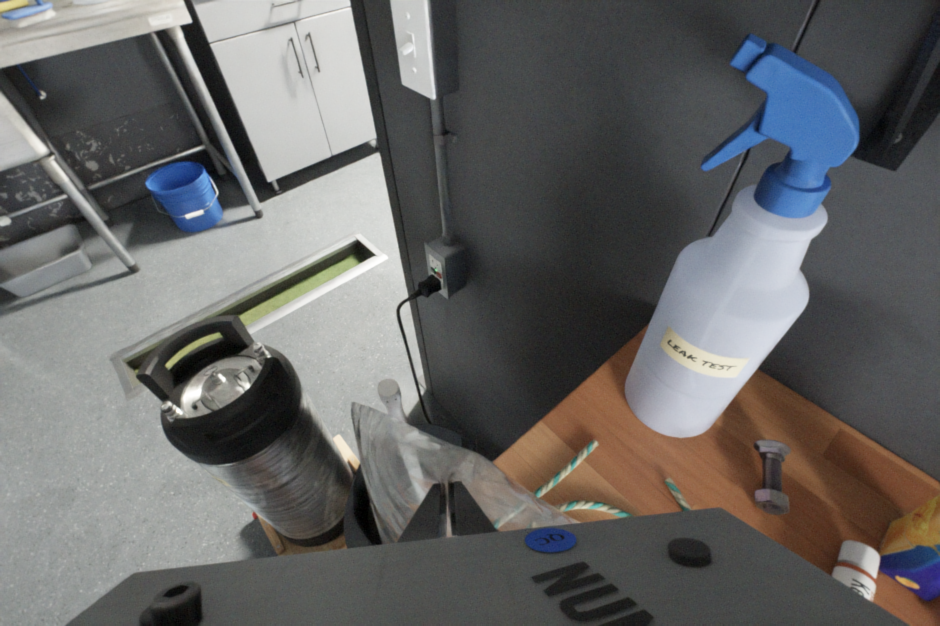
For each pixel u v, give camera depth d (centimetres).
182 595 6.1
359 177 238.2
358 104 227.4
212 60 181.4
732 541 7.2
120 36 143.3
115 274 193.8
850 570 32.2
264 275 190.3
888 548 33.1
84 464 137.1
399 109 73.0
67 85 190.4
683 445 41.0
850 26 28.0
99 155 210.4
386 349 162.3
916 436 37.8
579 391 45.0
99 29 139.3
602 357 65.8
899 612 32.2
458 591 6.5
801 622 5.3
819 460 39.7
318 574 7.3
